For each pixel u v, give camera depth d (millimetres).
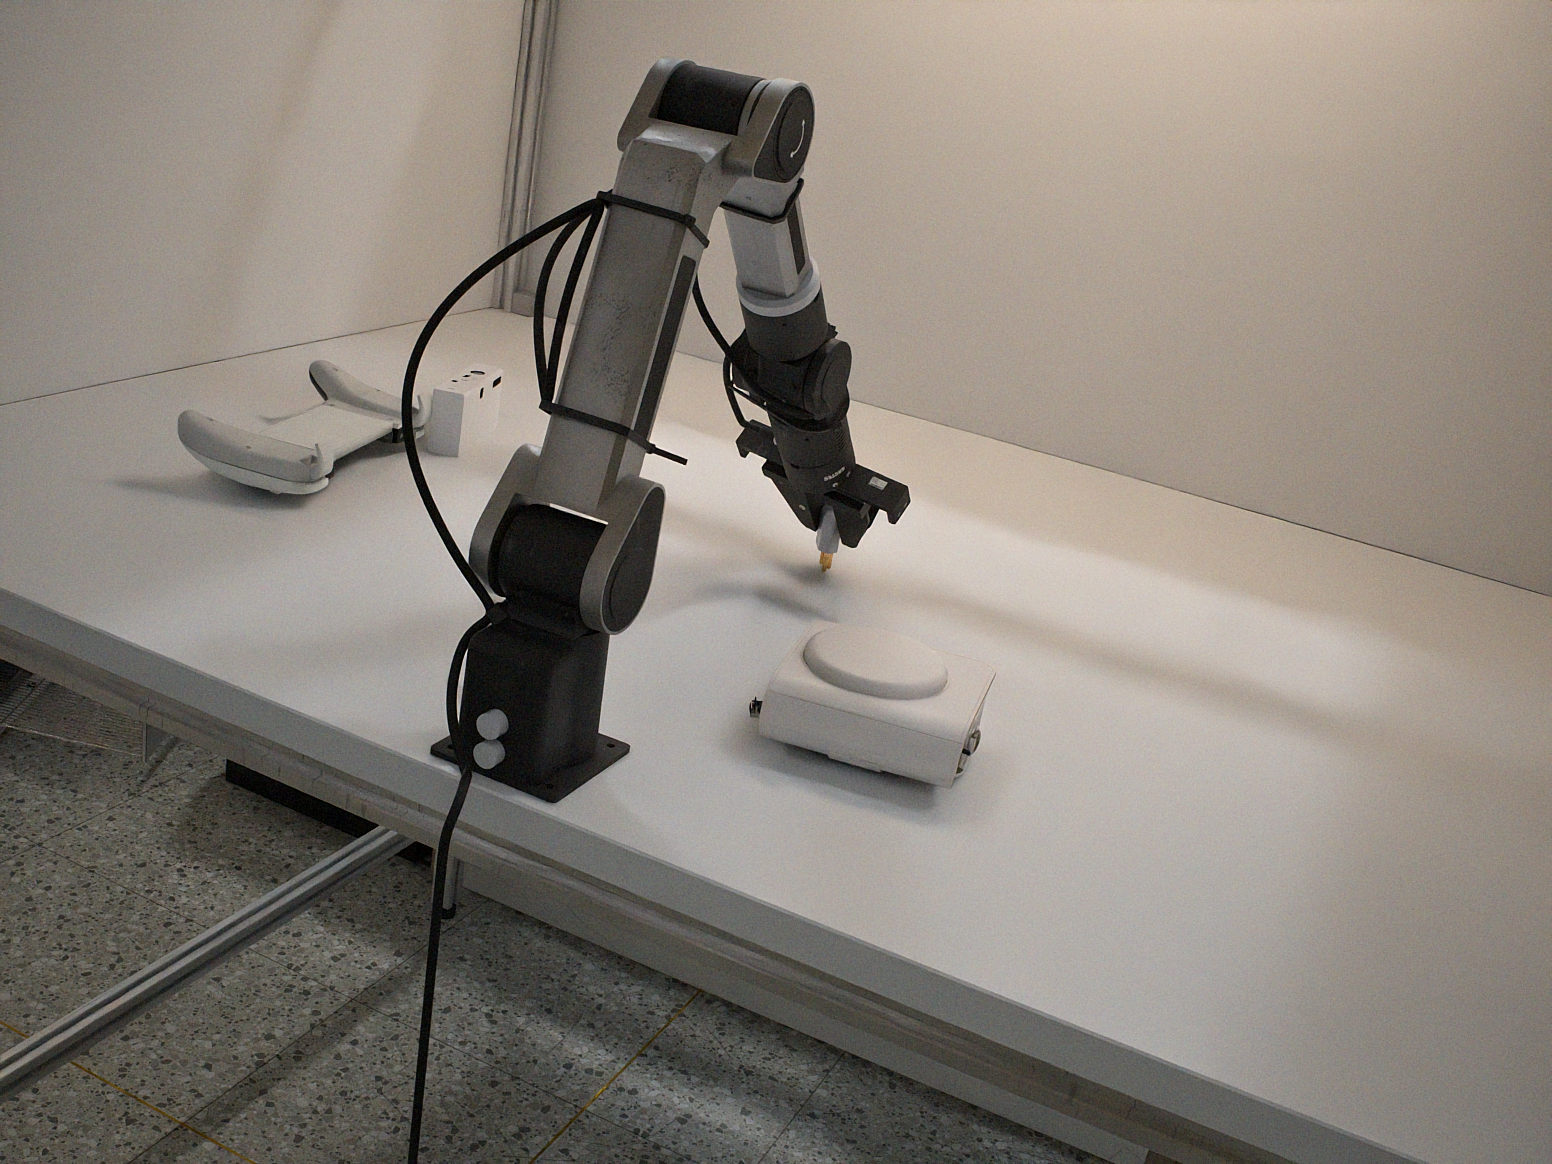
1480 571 1693
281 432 1384
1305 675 1334
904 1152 2095
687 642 1194
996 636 1305
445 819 979
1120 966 875
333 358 1767
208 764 2731
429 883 2506
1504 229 1598
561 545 931
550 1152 1992
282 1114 1975
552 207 2073
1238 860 1010
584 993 2308
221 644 1067
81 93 1424
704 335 2026
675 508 1475
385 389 1686
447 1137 1987
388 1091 2047
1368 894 995
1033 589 1425
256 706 1011
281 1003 2175
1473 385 1649
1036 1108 2167
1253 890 977
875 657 1071
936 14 1795
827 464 1260
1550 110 1551
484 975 2309
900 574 1406
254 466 1304
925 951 859
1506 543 1674
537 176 2071
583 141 2029
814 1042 2286
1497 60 1561
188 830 2532
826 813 985
